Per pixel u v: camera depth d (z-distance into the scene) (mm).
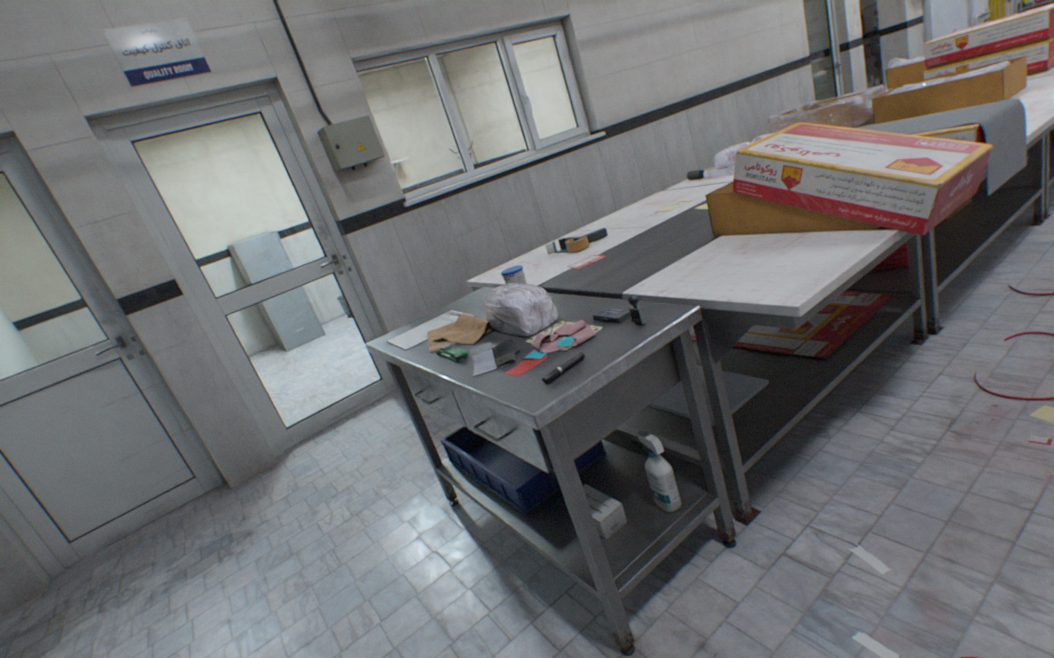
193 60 2926
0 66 2515
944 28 7886
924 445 1881
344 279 3644
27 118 2586
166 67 2863
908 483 1751
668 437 2014
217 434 3190
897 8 7440
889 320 2303
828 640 1372
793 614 1463
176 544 2849
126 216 2839
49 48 2602
